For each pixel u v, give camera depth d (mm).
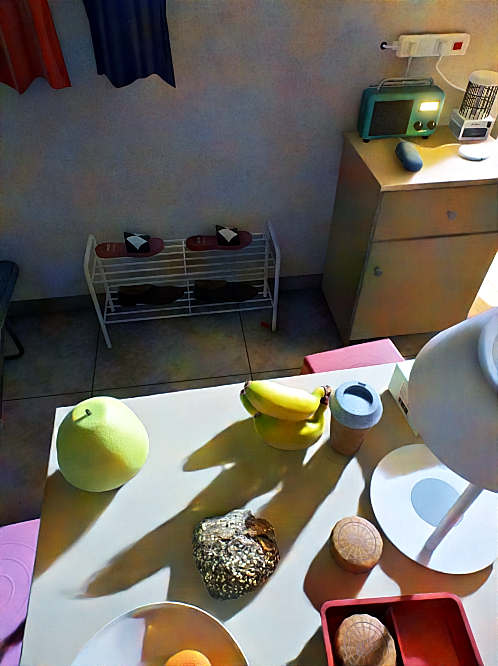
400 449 718
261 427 693
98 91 1427
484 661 541
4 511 1393
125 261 1886
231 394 813
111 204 1699
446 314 1796
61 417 778
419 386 487
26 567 891
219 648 530
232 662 519
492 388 395
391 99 1448
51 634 559
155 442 745
